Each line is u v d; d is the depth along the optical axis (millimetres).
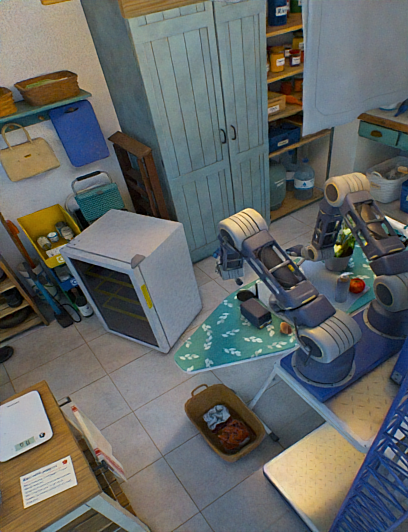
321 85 806
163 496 1926
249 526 1793
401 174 3462
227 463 2008
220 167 2684
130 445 2133
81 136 2492
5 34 2056
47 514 1160
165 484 1966
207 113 2388
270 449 2037
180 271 2368
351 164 3350
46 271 3050
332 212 1247
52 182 2658
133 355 2579
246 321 1584
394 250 1066
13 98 2247
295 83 3085
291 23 2515
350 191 1147
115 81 2329
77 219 2924
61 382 2484
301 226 3410
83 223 2898
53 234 2765
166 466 2030
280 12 2438
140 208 3078
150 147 2443
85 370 2532
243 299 1653
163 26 1955
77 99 2199
